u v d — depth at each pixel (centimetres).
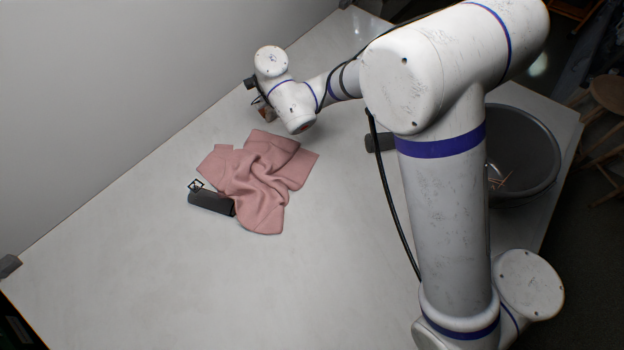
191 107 119.3
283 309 90.5
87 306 88.0
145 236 99.1
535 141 98.7
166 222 101.8
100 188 105.3
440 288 56.3
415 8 317.9
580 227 201.9
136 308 88.5
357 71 73.4
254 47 130.1
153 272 93.7
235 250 98.5
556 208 208.1
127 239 98.3
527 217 110.3
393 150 121.9
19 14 64.0
